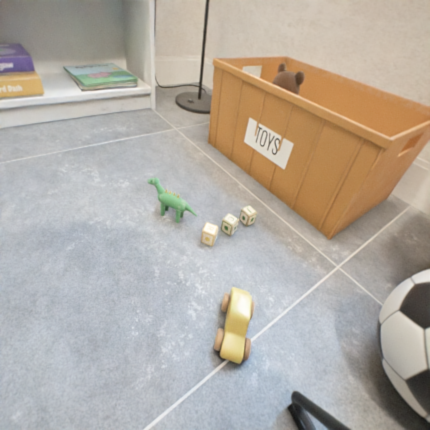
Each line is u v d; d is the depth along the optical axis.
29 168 0.730
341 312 0.512
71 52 1.087
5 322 0.422
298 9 0.959
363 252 0.646
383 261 0.631
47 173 0.723
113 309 0.460
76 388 0.369
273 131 0.705
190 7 1.303
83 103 0.985
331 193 0.619
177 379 0.393
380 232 0.712
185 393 0.381
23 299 0.454
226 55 1.323
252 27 1.146
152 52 1.018
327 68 0.935
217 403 0.376
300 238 0.655
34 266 0.504
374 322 0.505
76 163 0.776
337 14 0.859
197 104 1.209
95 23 1.082
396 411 0.397
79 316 0.444
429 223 0.772
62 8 0.994
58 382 0.371
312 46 0.956
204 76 1.494
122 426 0.345
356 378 0.425
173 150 0.905
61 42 1.048
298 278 0.561
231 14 1.221
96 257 0.537
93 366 0.392
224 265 0.563
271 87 0.662
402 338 0.346
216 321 0.467
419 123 0.719
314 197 0.663
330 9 0.872
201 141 0.982
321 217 0.665
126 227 0.609
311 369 0.427
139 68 1.137
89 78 0.999
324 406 0.390
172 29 1.308
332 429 0.255
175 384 0.387
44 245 0.543
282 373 0.417
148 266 0.536
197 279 0.528
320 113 0.576
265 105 0.699
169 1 1.230
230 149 0.878
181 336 0.440
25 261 0.510
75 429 0.337
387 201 0.833
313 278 0.566
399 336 0.351
